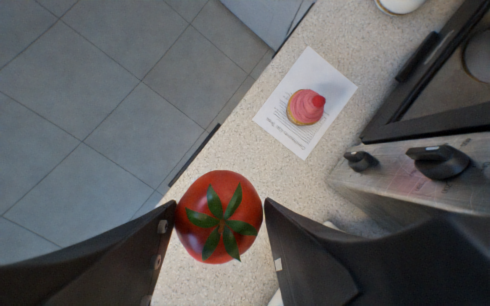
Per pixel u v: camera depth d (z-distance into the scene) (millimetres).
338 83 403
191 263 351
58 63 1186
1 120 1143
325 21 406
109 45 1222
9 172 1134
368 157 292
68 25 1204
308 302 79
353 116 404
